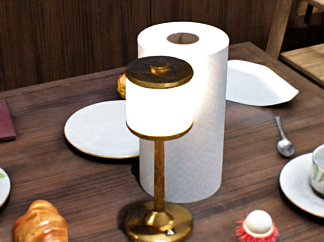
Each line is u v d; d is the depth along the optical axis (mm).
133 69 808
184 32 940
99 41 1904
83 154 1083
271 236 848
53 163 1059
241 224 912
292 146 1082
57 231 838
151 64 807
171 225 889
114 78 1336
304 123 1161
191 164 933
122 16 1904
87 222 922
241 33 2105
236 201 961
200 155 931
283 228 900
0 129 1134
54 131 1150
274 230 856
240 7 2066
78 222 922
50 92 1284
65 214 939
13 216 935
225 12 2049
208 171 951
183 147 920
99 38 1900
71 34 1859
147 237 872
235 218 924
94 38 1894
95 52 1912
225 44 900
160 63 808
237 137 1124
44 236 827
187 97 801
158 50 884
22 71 1838
